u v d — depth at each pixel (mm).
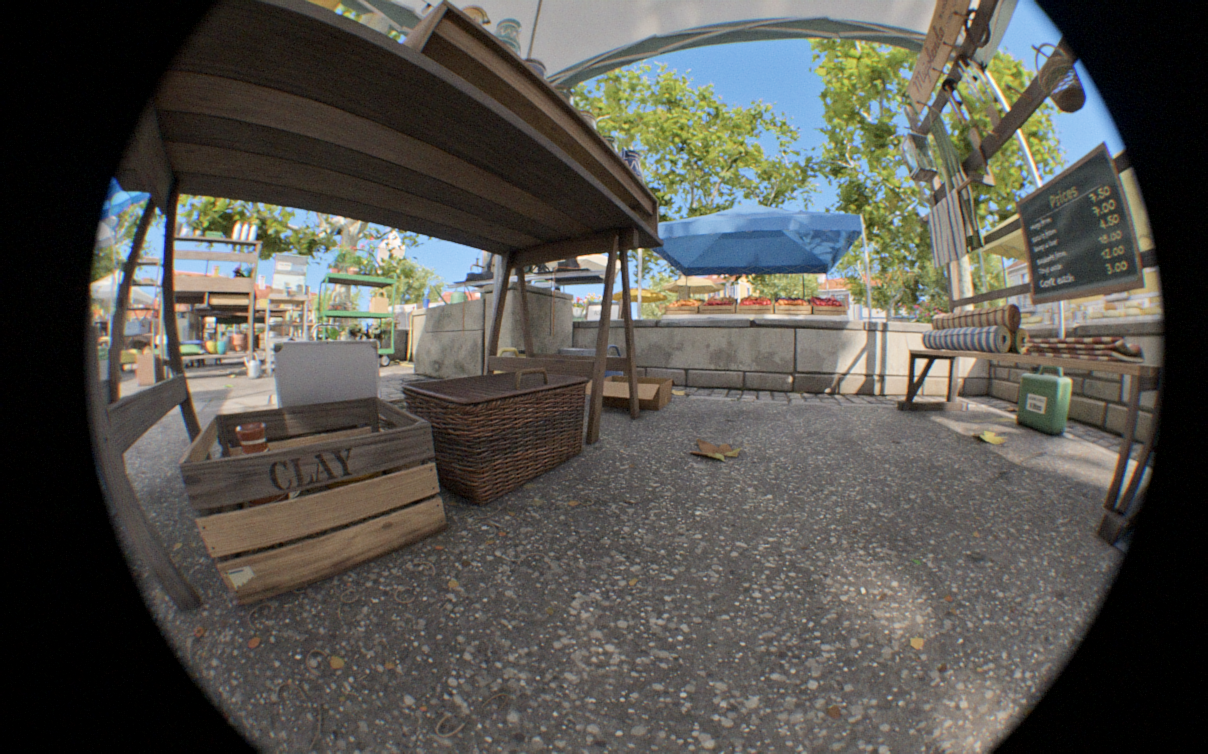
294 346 599
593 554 401
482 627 229
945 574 188
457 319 2116
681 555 396
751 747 85
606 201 811
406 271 7396
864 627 180
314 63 130
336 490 251
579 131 678
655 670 193
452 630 212
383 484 317
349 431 465
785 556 359
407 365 3168
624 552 408
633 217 945
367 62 187
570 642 230
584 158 852
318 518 217
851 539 356
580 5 939
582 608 286
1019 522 162
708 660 200
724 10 872
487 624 236
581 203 821
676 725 124
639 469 740
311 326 3341
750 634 227
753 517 486
